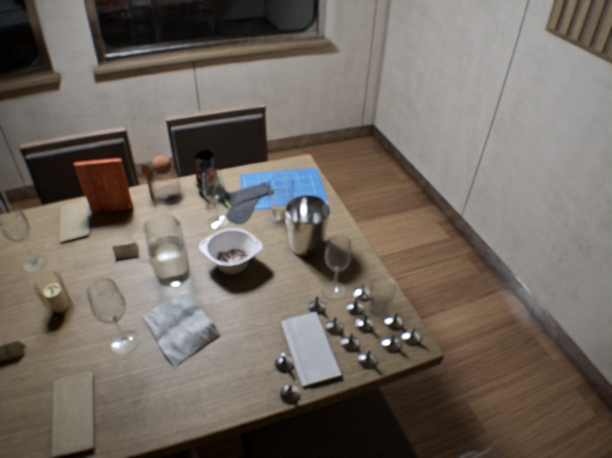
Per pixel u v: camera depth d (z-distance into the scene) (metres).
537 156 1.896
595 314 1.754
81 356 1.057
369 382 1.045
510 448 1.631
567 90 1.660
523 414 1.740
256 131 1.901
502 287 2.273
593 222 1.682
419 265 2.376
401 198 2.817
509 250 2.207
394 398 1.793
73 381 0.992
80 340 1.092
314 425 1.226
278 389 1.022
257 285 1.261
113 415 0.949
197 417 0.960
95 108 2.495
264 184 1.603
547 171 1.860
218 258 1.322
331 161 3.110
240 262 1.228
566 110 1.689
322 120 3.147
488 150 2.198
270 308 1.201
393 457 1.161
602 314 1.719
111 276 1.263
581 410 1.747
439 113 2.522
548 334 2.047
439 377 1.871
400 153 3.052
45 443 0.884
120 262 1.306
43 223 1.425
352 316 1.190
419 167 2.859
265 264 1.324
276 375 1.049
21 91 2.262
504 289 2.262
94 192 1.420
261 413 0.975
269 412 0.977
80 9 2.119
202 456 1.583
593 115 1.574
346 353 1.102
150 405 0.974
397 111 2.962
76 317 1.146
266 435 1.198
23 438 0.887
